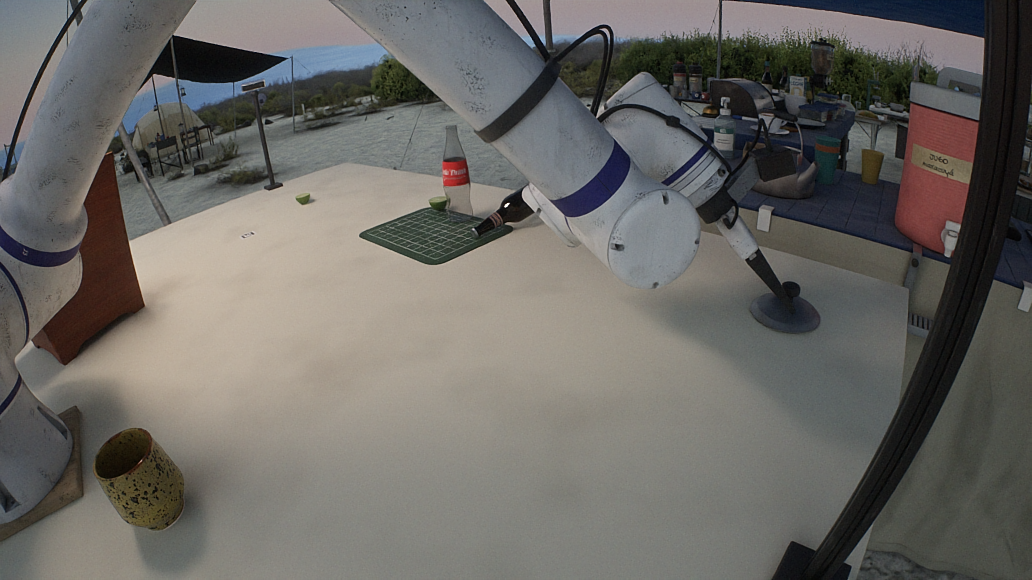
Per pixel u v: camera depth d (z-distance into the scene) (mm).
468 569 330
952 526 775
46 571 258
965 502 742
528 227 979
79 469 388
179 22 394
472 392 531
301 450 456
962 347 147
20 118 350
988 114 111
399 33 322
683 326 611
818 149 1159
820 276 694
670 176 547
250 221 1245
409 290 769
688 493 375
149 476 323
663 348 573
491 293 738
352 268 869
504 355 591
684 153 530
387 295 759
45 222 384
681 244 425
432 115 10545
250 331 686
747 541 319
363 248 955
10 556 254
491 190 1246
